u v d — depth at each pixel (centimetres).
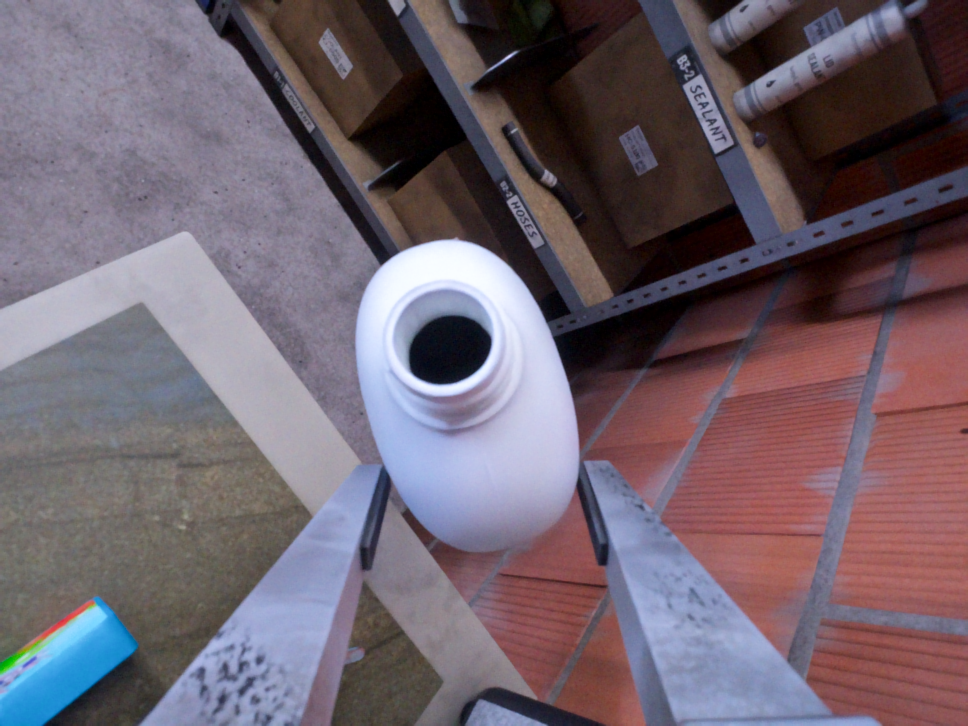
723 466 83.3
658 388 118.8
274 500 36.5
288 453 37.8
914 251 107.8
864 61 89.6
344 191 148.8
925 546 54.7
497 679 44.8
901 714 43.8
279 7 125.2
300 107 132.3
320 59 127.3
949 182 71.1
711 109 82.1
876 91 90.9
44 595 28.5
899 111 90.6
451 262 12.3
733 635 9.5
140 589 31.0
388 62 117.5
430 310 10.5
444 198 129.4
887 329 90.1
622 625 11.1
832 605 54.7
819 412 81.6
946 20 97.0
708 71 80.8
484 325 10.7
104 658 23.5
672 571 11.0
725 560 67.4
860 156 112.0
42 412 29.9
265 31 129.2
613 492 13.7
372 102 126.1
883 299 99.1
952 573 51.0
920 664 46.1
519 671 70.5
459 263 12.3
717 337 124.3
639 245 134.3
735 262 92.6
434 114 158.1
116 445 31.7
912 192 73.8
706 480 82.6
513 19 118.8
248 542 35.0
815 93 95.6
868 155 110.1
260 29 128.5
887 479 64.3
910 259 106.0
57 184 108.0
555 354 12.7
